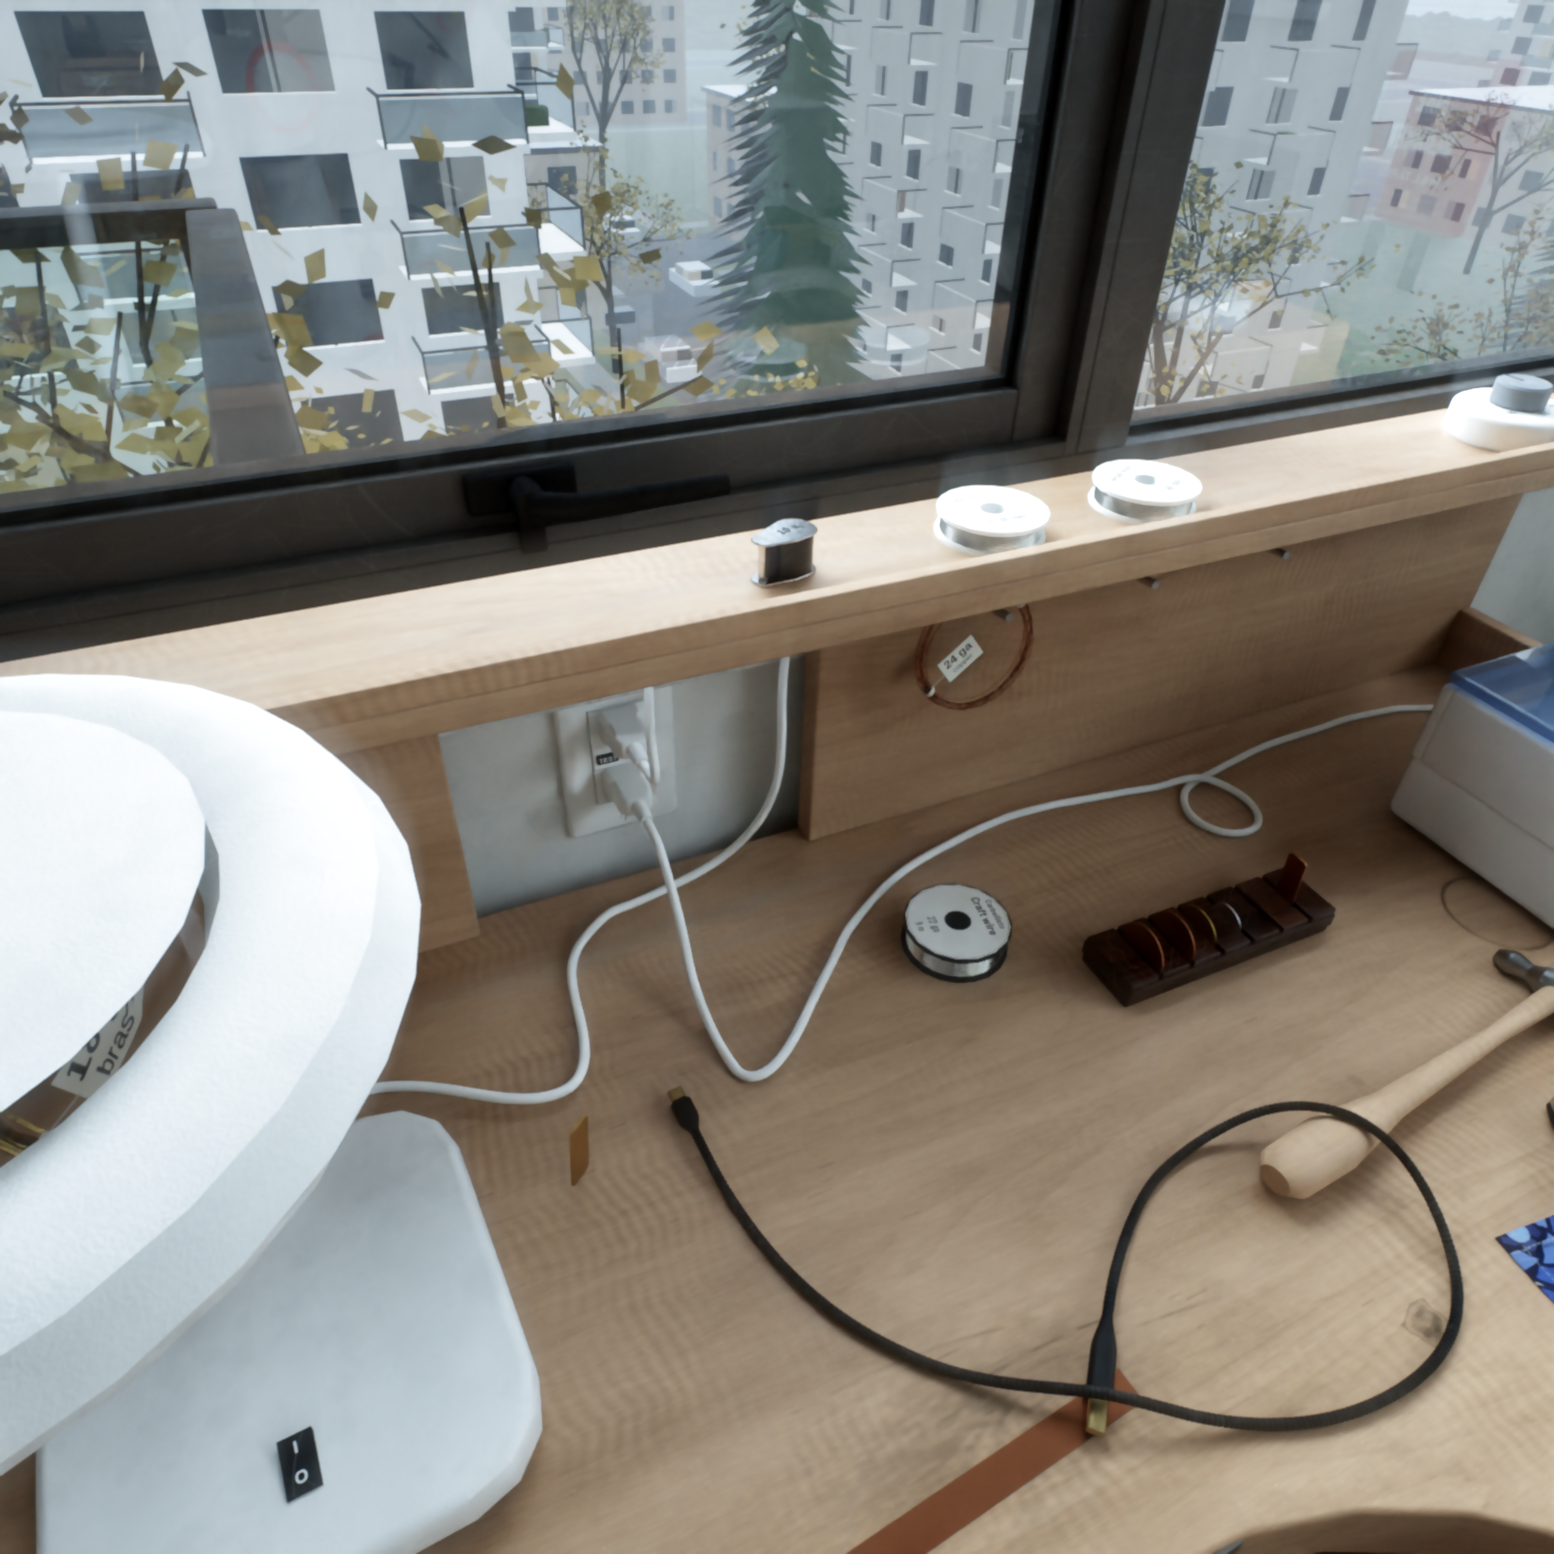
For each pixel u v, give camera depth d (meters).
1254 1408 0.432
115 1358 0.124
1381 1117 0.518
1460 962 0.625
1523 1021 0.574
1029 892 0.663
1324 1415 0.426
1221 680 0.779
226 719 0.204
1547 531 0.917
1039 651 0.681
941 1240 0.485
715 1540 0.393
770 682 0.656
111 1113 0.138
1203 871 0.681
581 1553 0.389
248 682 0.440
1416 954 0.629
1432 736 0.679
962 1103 0.542
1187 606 0.716
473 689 0.434
